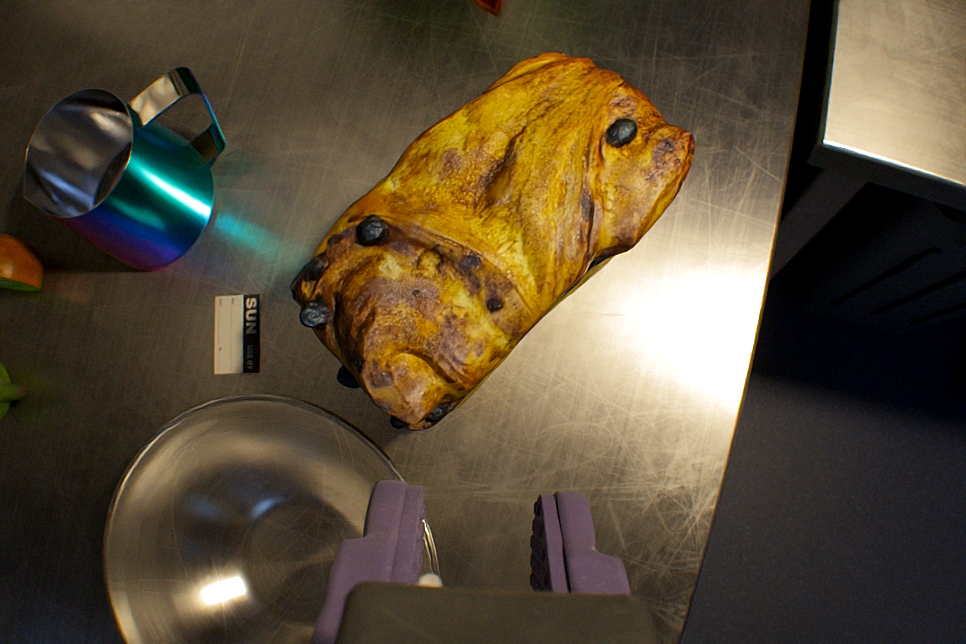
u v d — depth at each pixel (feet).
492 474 1.622
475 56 1.787
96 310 1.779
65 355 1.769
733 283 1.638
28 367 1.775
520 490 1.610
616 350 1.640
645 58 1.745
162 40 1.891
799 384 4.430
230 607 1.593
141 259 1.689
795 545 4.271
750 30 1.732
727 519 4.343
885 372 4.383
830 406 4.388
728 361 1.611
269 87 1.829
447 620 0.250
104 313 1.776
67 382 1.757
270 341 1.719
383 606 0.254
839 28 1.671
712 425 1.592
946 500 4.204
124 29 1.914
